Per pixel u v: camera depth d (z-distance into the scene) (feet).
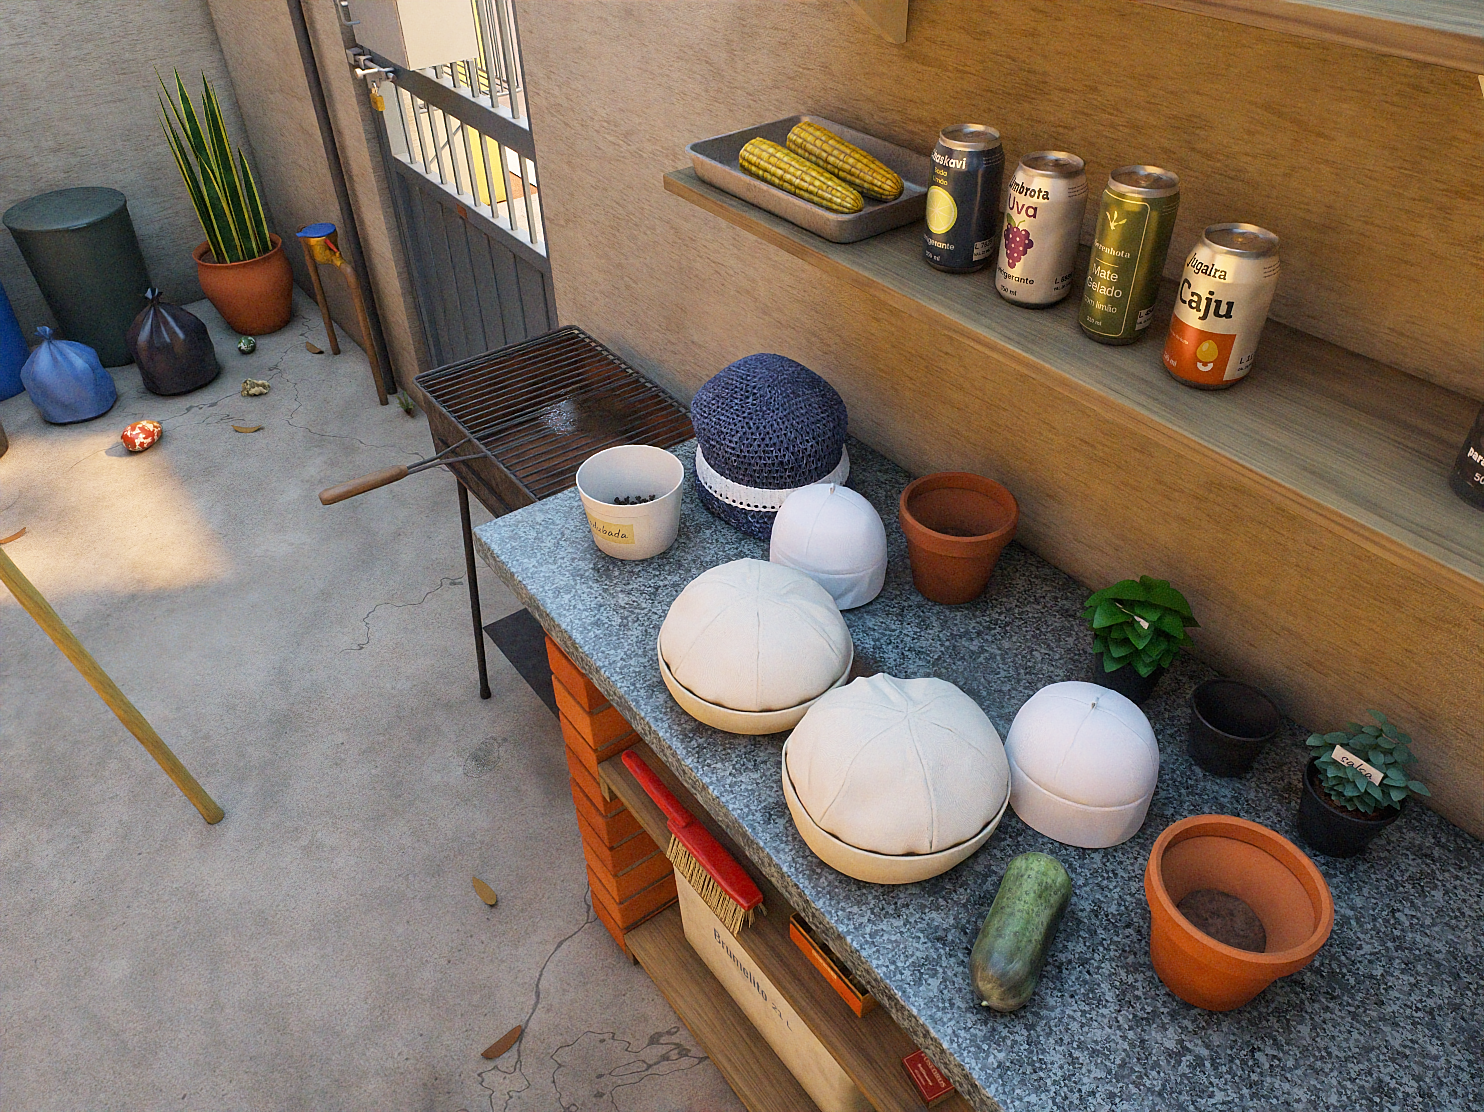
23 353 11.062
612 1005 5.844
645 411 5.730
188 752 7.298
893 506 4.533
